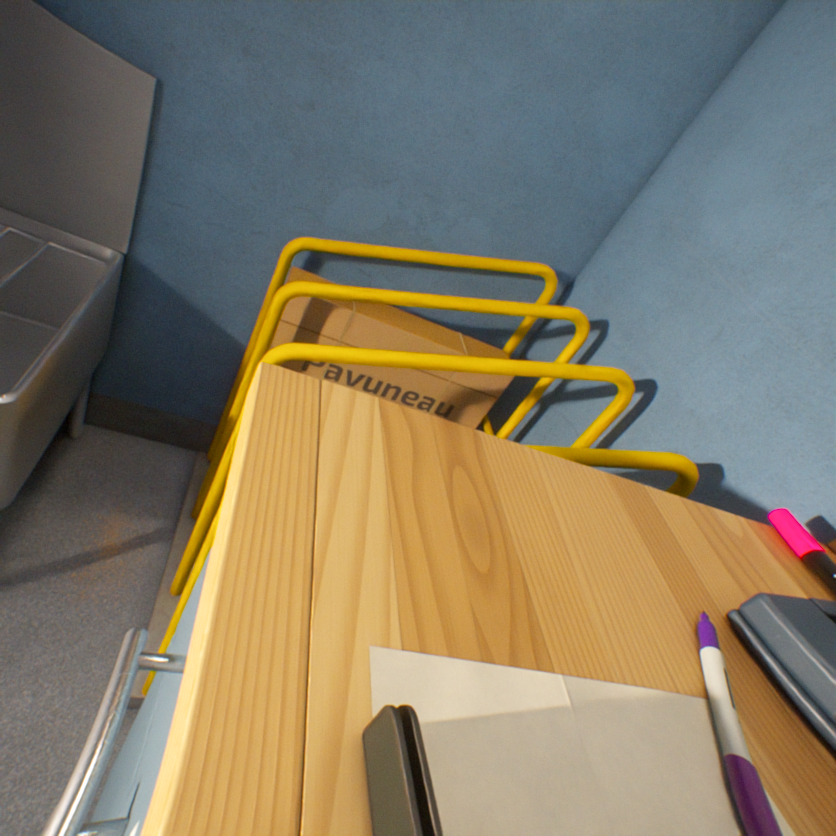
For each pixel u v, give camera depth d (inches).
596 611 12.47
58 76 32.04
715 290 30.85
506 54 33.42
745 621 14.19
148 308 41.93
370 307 37.67
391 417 14.48
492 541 12.60
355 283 42.18
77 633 35.98
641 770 9.82
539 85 34.67
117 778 22.99
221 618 8.33
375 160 36.58
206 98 33.39
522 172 38.02
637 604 13.37
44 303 40.33
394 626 9.64
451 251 41.25
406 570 10.73
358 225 39.29
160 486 47.17
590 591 12.90
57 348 29.22
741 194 31.34
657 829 9.19
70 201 36.05
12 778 30.62
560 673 10.61
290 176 36.72
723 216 31.97
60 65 31.77
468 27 32.39
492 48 33.15
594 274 41.69
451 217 39.57
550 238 41.38
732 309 29.45
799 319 26.01
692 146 36.18
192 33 31.46
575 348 36.96
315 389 13.84
